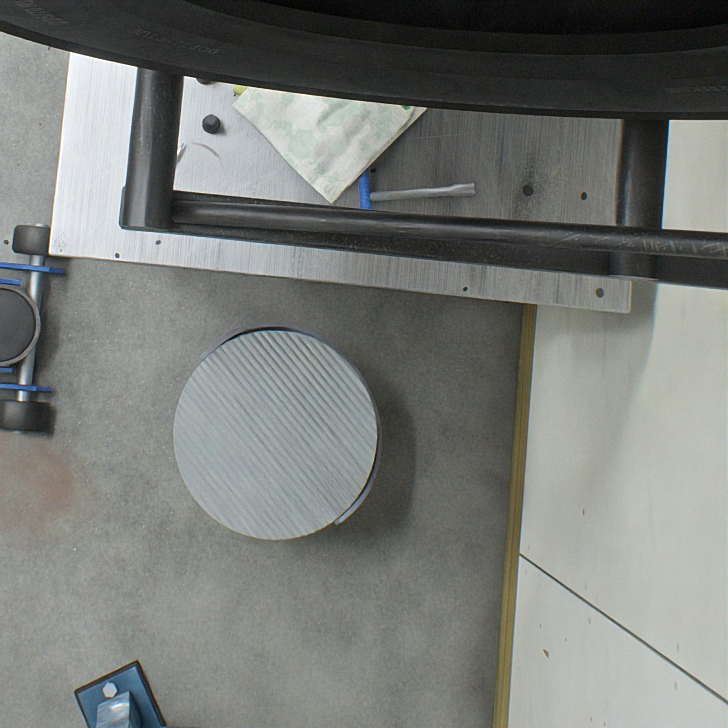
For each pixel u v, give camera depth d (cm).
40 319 277.7
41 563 274.0
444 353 277.7
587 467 221.3
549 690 232.4
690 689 170.2
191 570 274.1
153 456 275.8
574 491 227.5
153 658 272.8
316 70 123.1
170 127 130.0
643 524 192.2
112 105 194.6
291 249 193.2
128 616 273.4
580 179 194.2
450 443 276.4
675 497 180.6
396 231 122.9
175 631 273.2
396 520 275.1
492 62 121.5
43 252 271.1
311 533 274.8
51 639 272.9
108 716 261.7
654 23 128.1
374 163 194.2
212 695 272.3
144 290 278.3
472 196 193.9
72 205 193.4
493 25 132.2
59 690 272.2
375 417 254.7
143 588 273.8
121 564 274.1
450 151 194.4
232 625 273.4
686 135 189.2
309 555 274.5
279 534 247.8
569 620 224.0
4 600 273.4
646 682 185.8
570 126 194.8
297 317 278.1
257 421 249.3
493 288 193.0
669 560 180.9
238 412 249.5
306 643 273.2
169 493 275.2
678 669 175.0
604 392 215.7
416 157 194.3
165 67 126.3
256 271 192.9
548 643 235.3
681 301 184.9
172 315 277.9
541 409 253.8
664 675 179.4
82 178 193.7
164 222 129.5
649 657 185.4
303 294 278.4
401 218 122.8
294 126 193.5
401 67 122.4
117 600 273.6
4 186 279.7
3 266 270.8
